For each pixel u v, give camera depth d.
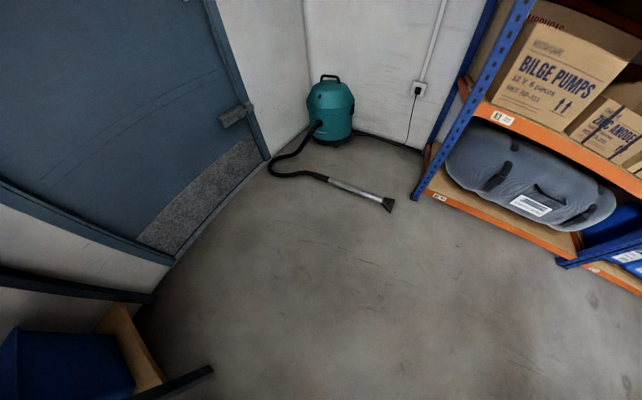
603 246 0.402
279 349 0.527
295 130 1.283
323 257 0.744
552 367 0.365
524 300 0.549
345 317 0.596
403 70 0.820
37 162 0.191
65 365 0.169
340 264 0.723
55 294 0.236
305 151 1.193
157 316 0.557
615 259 0.416
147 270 0.582
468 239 0.758
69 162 0.261
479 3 0.411
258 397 0.423
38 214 0.206
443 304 0.596
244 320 0.584
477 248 0.726
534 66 0.262
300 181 1.018
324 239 0.795
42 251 0.223
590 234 0.523
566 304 0.493
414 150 1.186
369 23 0.689
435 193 0.794
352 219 0.854
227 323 0.573
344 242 0.783
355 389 0.445
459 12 0.475
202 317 0.578
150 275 0.600
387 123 1.164
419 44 0.670
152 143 0.479
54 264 0.254
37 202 0.202
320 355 0.517
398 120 1.100
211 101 0.626
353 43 0.815
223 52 0.539
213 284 0.665
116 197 0.417
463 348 0.487
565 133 0.328
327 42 0.867
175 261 0.718
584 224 0.444
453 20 0.512
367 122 1.242
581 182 0.392
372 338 0.546
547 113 0.317
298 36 0.829
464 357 0.467
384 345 0.528
